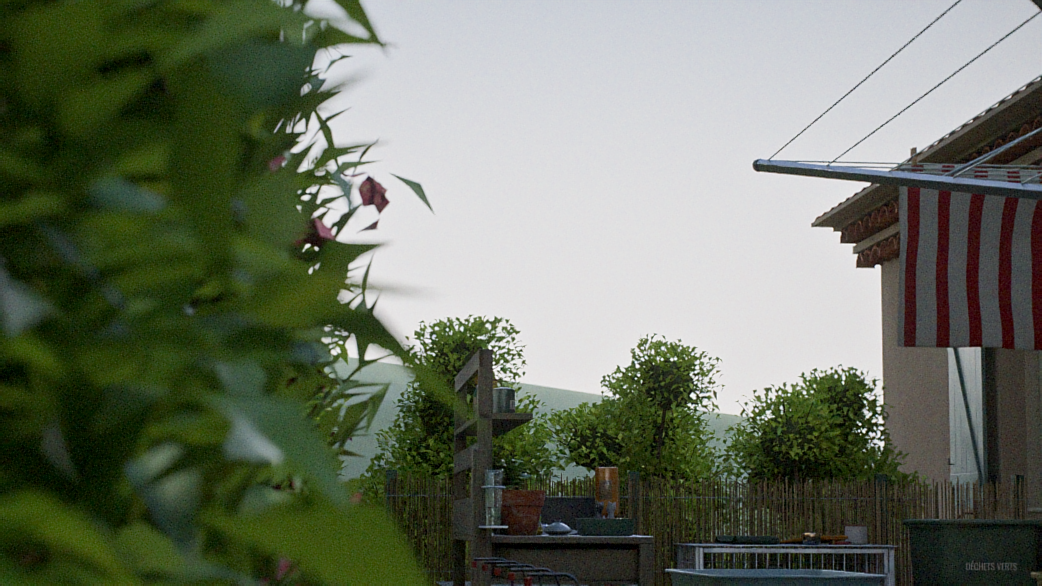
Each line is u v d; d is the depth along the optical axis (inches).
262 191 29.92
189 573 28.01
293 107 25.20
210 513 39.44
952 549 335.10
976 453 438.53
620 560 236.15
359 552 21.59
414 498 353.23
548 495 368.35
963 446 448.09
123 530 34.79
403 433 375.85
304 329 79.17
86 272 24.76
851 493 360.46
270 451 27.14
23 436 28.44
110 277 25.26
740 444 377.83
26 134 27.64
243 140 46.75
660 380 371.71
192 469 28.98
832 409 379.63
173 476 28.91
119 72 41.86
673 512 357.01
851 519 359.93
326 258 46.14
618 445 371.65
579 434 368.02
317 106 24.54
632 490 357.61
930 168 154.38
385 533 22.91
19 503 18.13
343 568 21.70
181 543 30.49
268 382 60.01
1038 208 158.48
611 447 370.81
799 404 375.25
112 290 27.47
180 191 22.42
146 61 44.98
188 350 24.79
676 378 371.73
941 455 477.02
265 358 30.07
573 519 270.86
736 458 370.24
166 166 22.60
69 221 23.12
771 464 382.25
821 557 358.72
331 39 48.36
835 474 378.08
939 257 157.40
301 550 21.58
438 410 377.37
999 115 389.79
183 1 31.08
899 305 156.64
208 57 25.33
